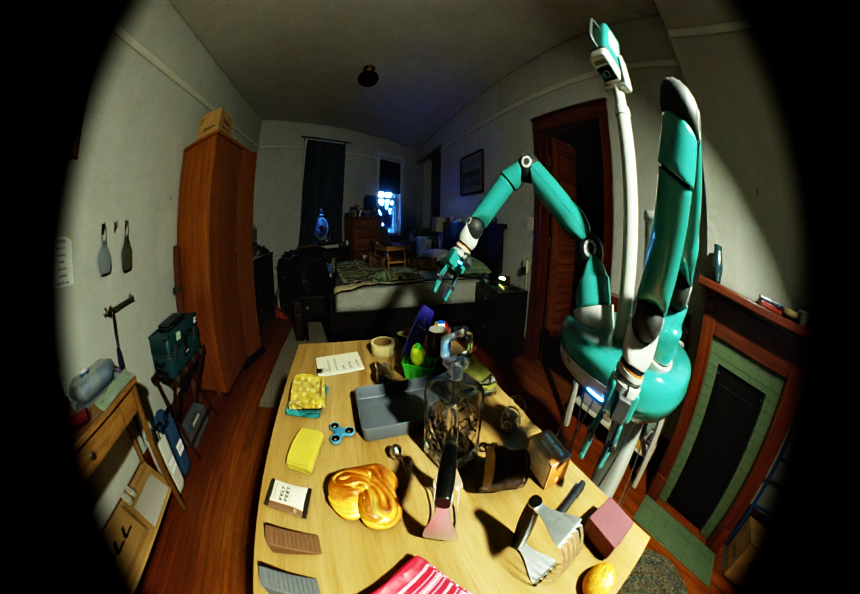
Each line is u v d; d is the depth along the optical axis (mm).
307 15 1272
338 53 2134
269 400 1746
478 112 3533
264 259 3257
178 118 661
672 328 316
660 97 146
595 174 4318
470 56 2399
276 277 4075
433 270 3765
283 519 304
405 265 3886
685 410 630
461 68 2708
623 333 522
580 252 687
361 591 228
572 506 361
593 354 504
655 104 844
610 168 1503
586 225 677
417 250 6462
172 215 963
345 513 355
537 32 1636
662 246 210
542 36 1670
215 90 1221
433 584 250
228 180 1563
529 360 2750
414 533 357
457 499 433
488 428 636
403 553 315
